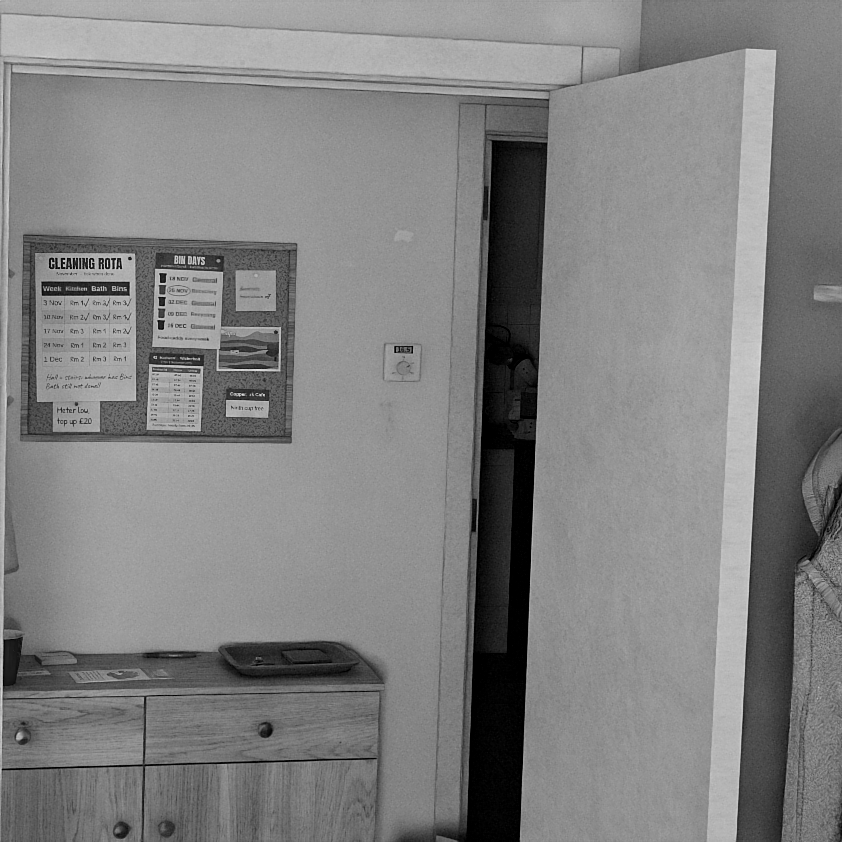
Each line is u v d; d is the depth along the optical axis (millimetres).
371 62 2948
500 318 8798
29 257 4382
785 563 2511
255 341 4520
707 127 2330
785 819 2054
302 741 4294
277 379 4542
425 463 4651
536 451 3069
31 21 2830
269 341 4527
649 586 2518
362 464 4617
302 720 4289
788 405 2507
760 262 2239
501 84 3012
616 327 2671
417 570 4674
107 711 4190
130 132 4418
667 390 2459
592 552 2766
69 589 4491
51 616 4488
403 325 4605
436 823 4733
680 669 2397
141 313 4456
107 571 4507
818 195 2427
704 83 2342
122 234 4437
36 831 4182
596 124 2776
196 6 2896
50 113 4375
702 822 2314
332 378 4580
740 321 2242
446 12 2981
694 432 2360
